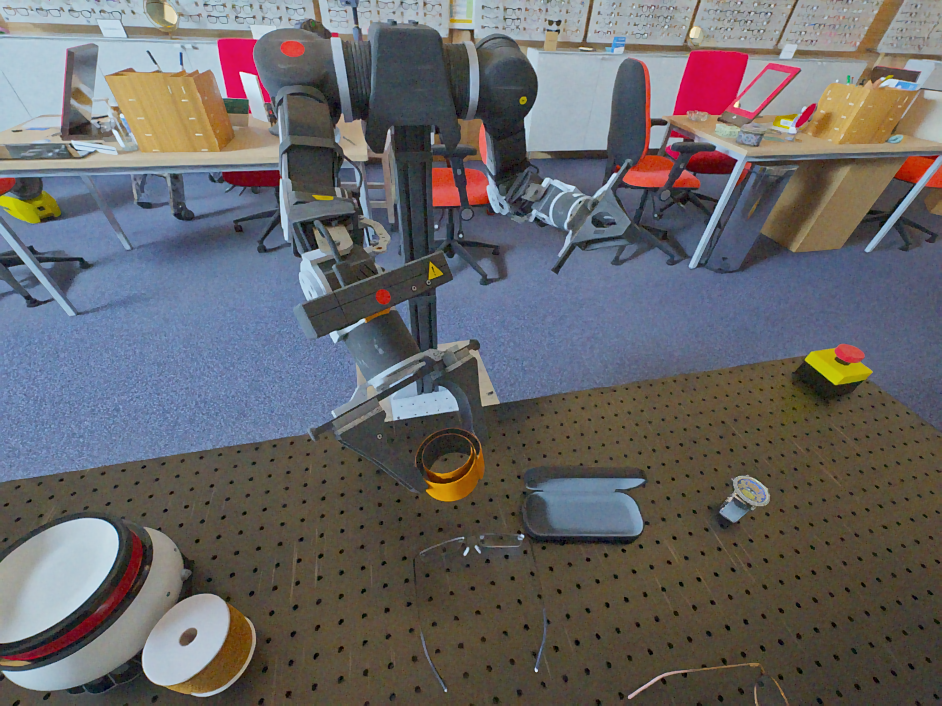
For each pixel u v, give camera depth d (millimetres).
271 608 440
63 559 363
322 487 548
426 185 685
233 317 2017
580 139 3884
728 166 2905
